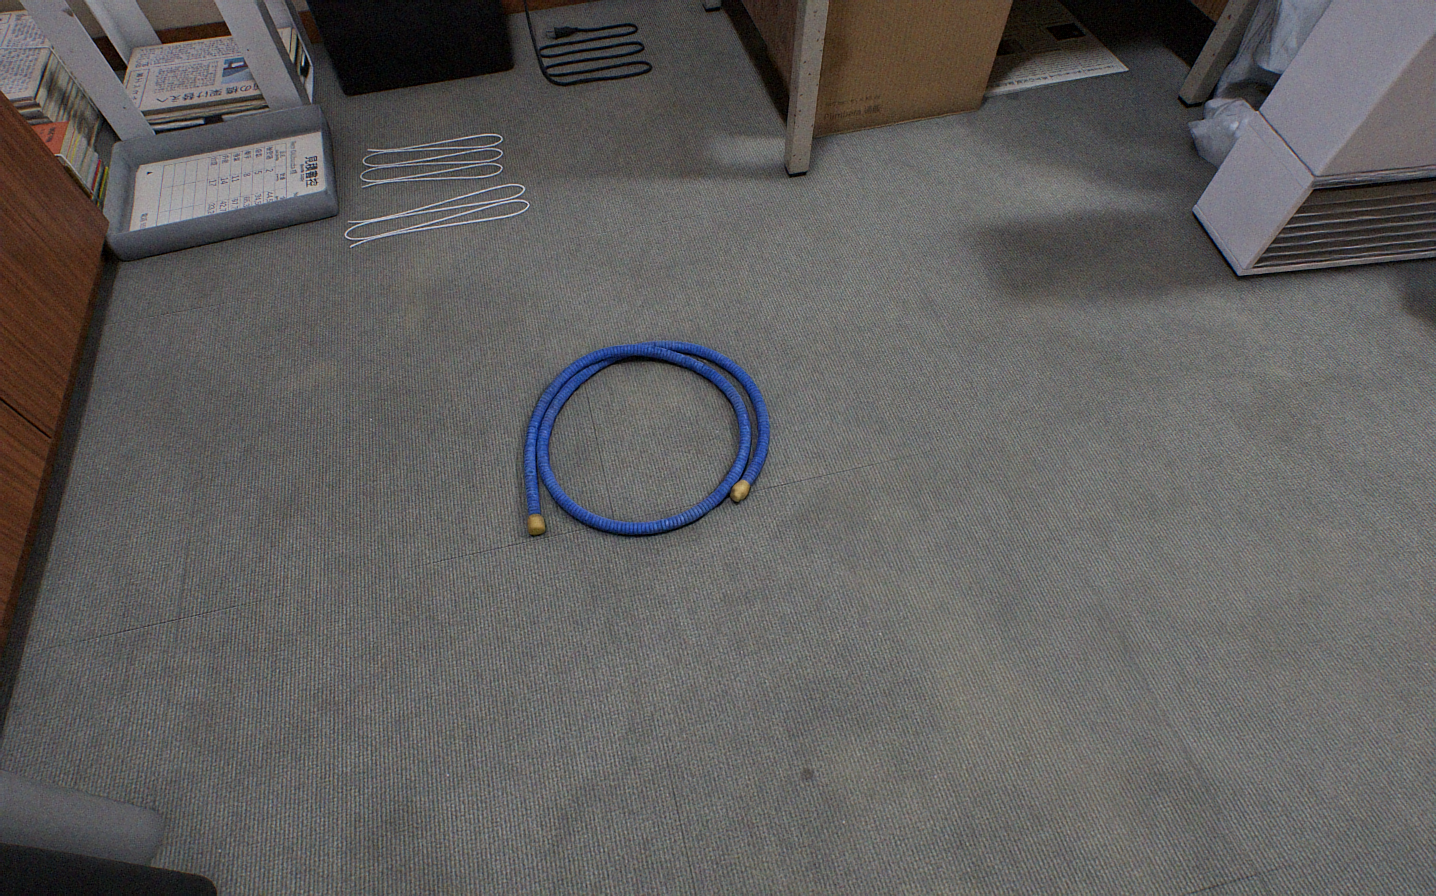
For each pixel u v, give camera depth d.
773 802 0.759
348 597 0.890
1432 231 1.102
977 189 1.256
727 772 0.775
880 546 0.909
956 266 1.160
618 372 1.063
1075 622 0.851
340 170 1.326
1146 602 0.862
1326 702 0.798
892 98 1.312
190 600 0.892
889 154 1.312
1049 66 1.439
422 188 1.293
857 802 0.757
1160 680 0.814
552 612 0.874
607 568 0.902
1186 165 1.277
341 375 1.073
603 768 0.780
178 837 0.755
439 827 0.753
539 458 0.972
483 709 0.816
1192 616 0.852
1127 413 1.004
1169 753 0.774
